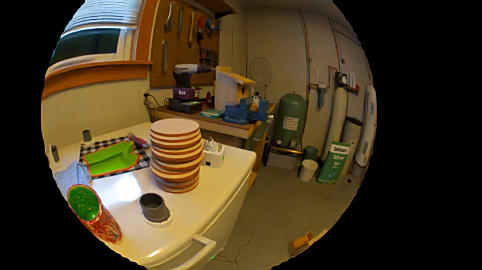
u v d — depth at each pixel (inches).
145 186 10.09
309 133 68.63
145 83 29.73
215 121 23.12
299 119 58.72
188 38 37.03
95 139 16.80
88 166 9.93
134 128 23.51
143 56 26.82
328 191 36.37
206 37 44.01
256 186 53.48
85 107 17.89
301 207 34.75
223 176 12.57
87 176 7.82
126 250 2.73
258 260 15.42
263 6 65.66
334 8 19.87
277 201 42.22
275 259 12.68
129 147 13.91
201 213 8.02
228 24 57.43
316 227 19.18
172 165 9.03
